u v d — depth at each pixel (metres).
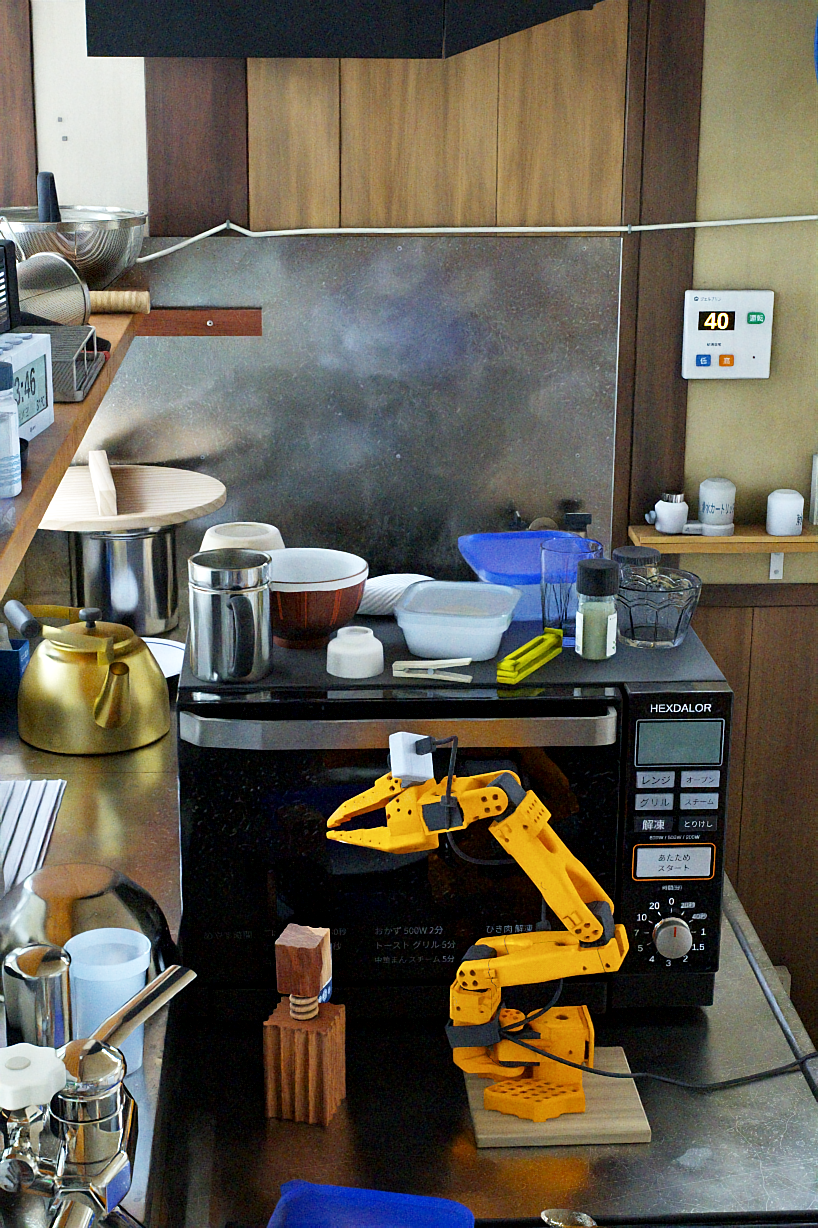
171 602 2.743
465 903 1.878
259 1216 1.605
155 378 2.865
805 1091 1.800
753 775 3.091
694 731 1.843
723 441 2.938
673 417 2.919
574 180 2.819
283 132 2.777
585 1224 1.574
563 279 2.857
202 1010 1.904
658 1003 1.928
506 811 1.681
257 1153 1.695
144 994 1.408
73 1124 1.330
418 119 2.784
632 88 2.783
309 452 2.908
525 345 2.881
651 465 2.937
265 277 2.833
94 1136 1.334
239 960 1.882
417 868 1.865
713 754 1.850
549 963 1.699
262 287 2.837
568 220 2.835
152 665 2.331
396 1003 1.905
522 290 2.858
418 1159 1.688
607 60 2.775
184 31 2.019
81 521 2.572
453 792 1.695
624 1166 1.680
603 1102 1.756
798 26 2.776
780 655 3.038
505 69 2.771
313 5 2.018
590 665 1.909
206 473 2.908
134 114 2.761
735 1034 1.902
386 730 1.788
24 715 2.309
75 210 2.742
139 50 2.021
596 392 2.906
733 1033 1.904
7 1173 1.276
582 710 1.830
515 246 2.840
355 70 2.761
